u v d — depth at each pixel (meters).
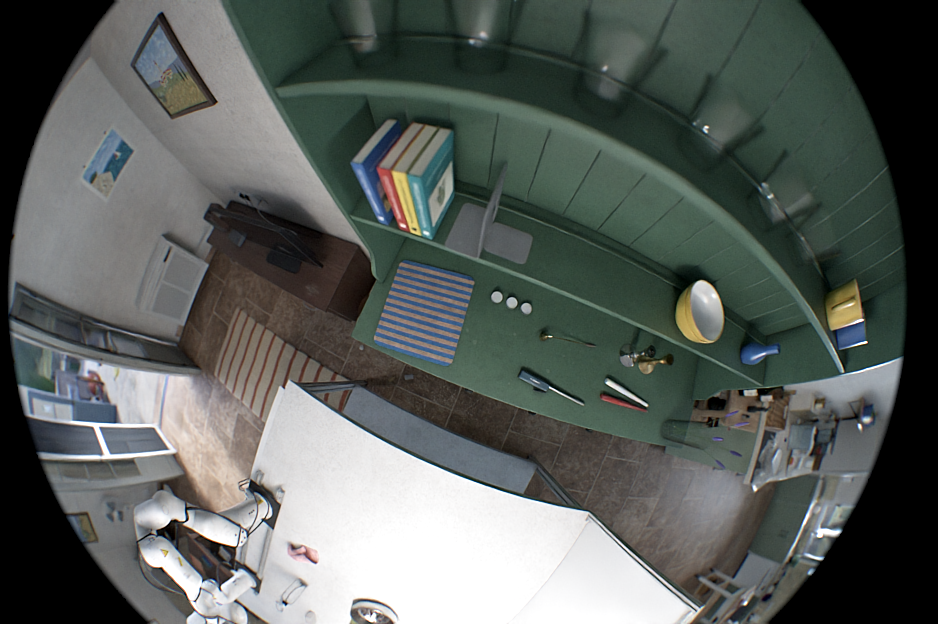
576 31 0.185
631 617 0.173
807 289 0.133
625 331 0.843
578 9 0.154
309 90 0.220
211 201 1.696
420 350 0.828
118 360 0.655
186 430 1.386
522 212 0.542
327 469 0.726
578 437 1.502
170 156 1.027
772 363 0.386
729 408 0.731
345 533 0.643
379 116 0.452
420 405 1.587
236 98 0.464
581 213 0.510
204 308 1.769
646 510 1.254
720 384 0.613
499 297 0.869
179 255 1.424
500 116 0.370
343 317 1.549
